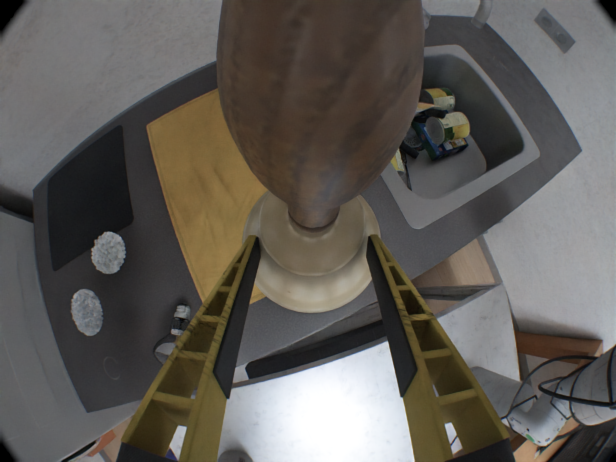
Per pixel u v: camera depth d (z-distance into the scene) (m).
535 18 0.402
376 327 1.054
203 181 0.459
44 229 0.431
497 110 0.556
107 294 0.415
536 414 0.251
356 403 0.520
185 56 0.454
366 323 1.154
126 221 0.439
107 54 0.321
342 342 1.040
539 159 0.502
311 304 0.147
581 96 0.428
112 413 0.462
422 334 0.084
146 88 0.472
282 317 0.423
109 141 0.471
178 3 0.314
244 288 0.102
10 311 0.279
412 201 0.463
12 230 0.354
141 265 0.429
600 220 0.539
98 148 0.468
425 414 0.054
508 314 0.563
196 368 0.069
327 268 0.106
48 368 0.332
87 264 0.423
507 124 0.548
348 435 0.504
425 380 0.059
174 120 0.483
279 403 0.516
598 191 0.516
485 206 0.469
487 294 0.571
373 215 0.158
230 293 0.093
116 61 0.352
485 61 0.558
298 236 0.101
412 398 0.064
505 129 0.563
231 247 0.439
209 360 0.066
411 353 0.069
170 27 0.359
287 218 0.102
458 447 0.492
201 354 0.068
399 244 0.450
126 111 0.489
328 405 0.518
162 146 0.471
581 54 0.327
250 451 0.487
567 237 0.740
